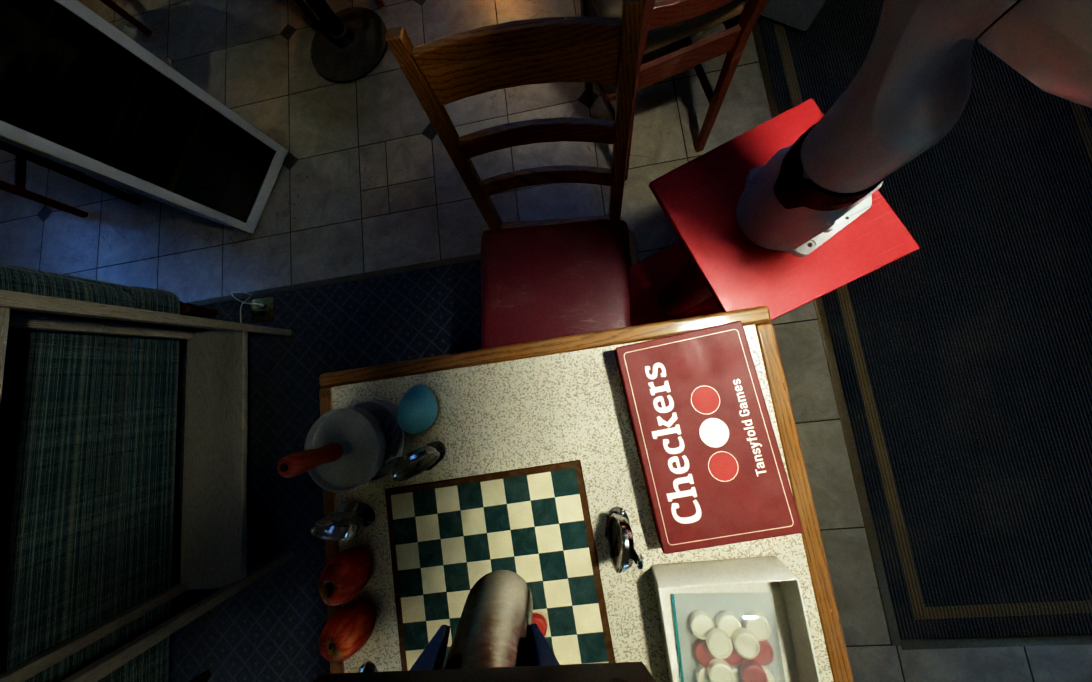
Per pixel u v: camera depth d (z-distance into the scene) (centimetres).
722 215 52.1
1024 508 99.8
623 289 74.2
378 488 48.1
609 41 42.5
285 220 144.6
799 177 38.2
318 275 139.3
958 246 110.4
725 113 125.7
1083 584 95.9
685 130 126.9
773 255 50.5
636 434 41.1
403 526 46.5
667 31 80.9
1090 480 98.6
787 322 114.2
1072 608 95.5
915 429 105.7
